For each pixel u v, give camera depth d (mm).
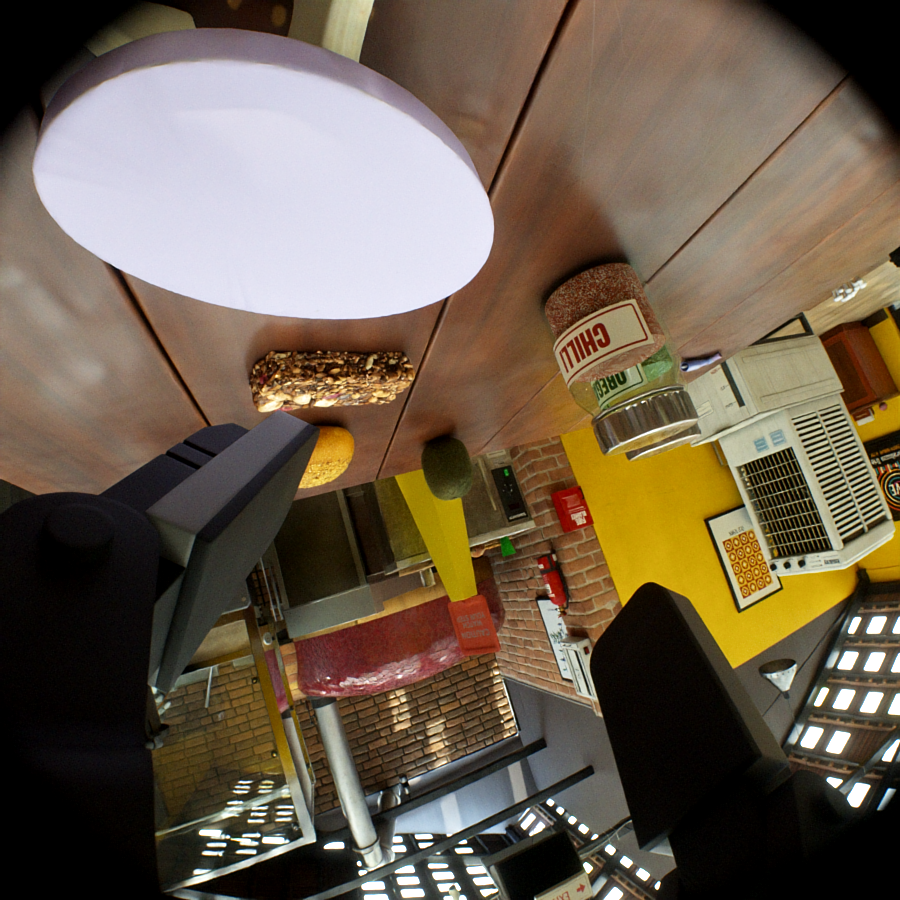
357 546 2811
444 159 89
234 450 57
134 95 59
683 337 431
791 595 4104
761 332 494
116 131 63
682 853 53
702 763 56
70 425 244
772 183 225
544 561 3701
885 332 3790
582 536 3732
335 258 107
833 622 4190
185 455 58
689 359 512
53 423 236
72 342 183
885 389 3718
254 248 97
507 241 216
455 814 5441
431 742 5520
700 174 205
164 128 66
